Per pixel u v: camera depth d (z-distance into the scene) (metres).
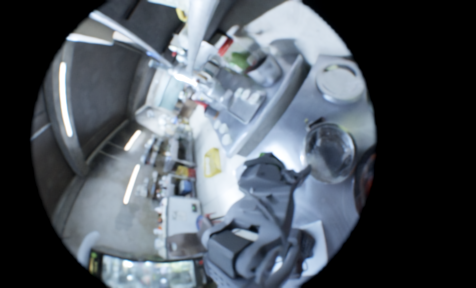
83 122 1.185
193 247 0.802
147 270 0.575
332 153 0.112
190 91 5.124
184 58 0.533
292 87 0.317
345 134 0.067
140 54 2.139
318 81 0.135
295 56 0.223
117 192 1.589
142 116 4.521
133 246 0.928
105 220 0.973
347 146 0.068
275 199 0.059
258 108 0.406
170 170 3.041
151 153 3.134
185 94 5.458
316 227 0.077
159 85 5.165
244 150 0.530
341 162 0.085
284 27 0.131
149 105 5.827
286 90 0.327
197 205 1.869
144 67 2.540
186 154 3.393
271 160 0.101
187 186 2.347
